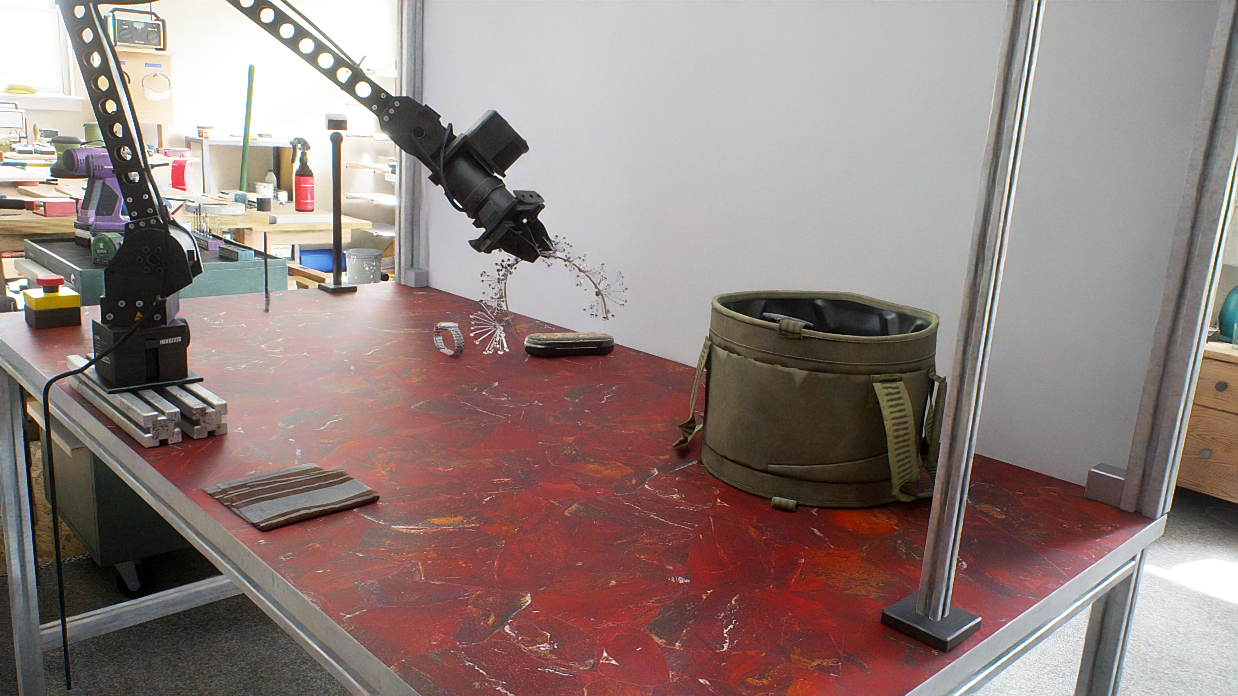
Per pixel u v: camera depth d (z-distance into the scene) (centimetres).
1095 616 112.1
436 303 197.6
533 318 189.4
